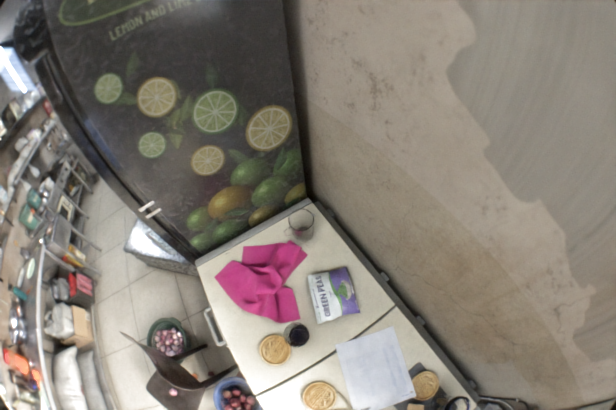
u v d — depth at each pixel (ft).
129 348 4.106
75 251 4.607
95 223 6.996
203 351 4.322
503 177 0.909
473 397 1.540
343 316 2.327
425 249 1.859
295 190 3.188
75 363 2.456
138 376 3.628
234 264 2.758
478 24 0.602
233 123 1.952
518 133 0.720
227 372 3.667
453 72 0.891
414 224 1.860
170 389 2.632
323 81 2.006
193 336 4.547
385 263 2.733
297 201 3.398
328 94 2.057
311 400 1.739
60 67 0.636
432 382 1.677
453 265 1.580
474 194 1.151
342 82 1.774
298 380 1.907
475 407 1.335
